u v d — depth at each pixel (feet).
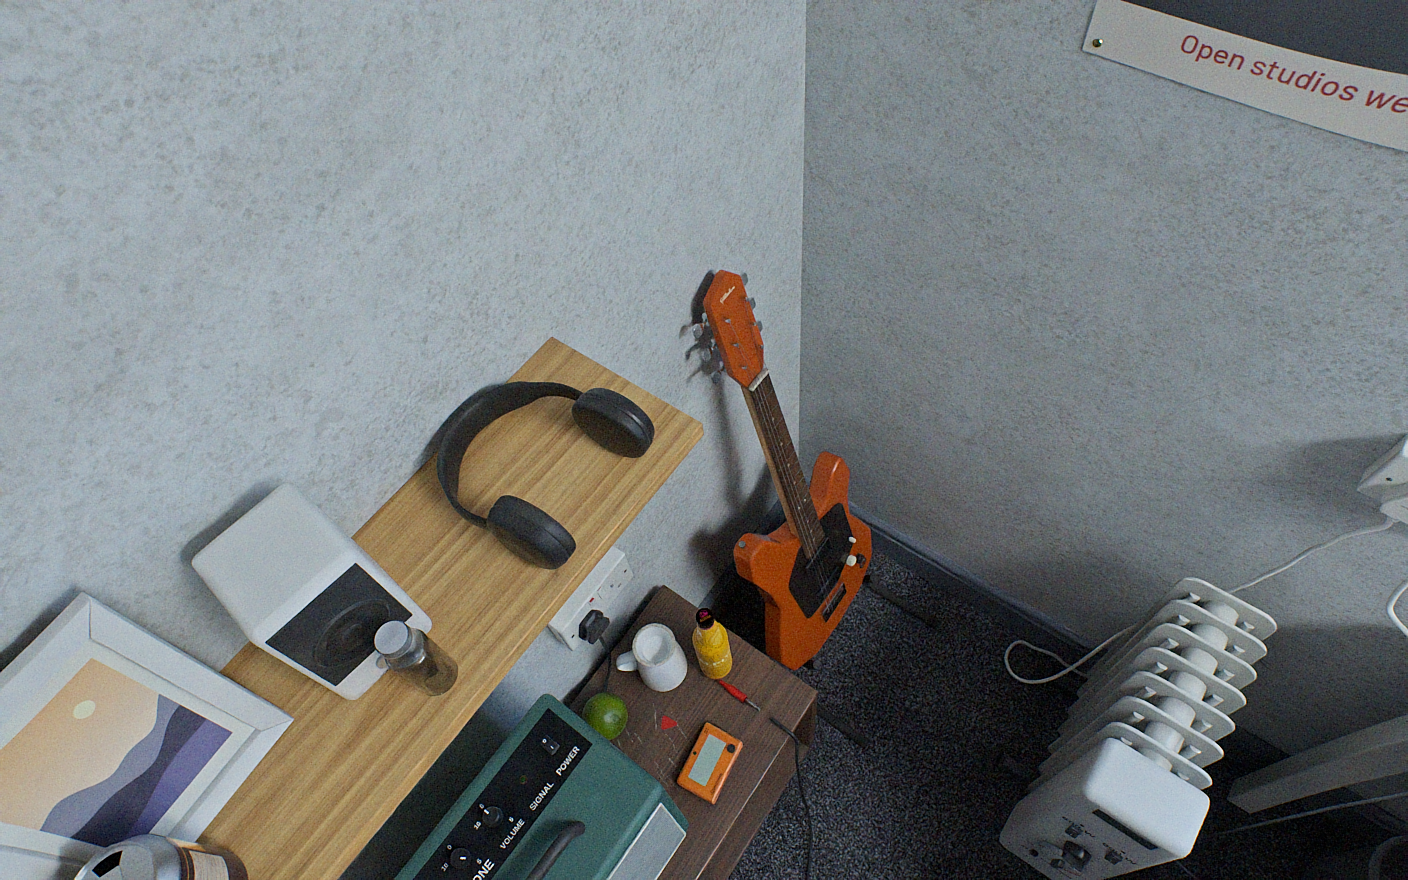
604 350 3.253
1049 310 3.647
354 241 2.073
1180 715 3.772
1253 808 5.148
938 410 4.685
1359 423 3.089
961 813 5.427
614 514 2.522
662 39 2.663
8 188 1.430
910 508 5.720
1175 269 3.113
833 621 5.659
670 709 4.527
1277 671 4.506
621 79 2.593
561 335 2.971
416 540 2.546
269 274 1.926
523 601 2.406
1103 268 3.312
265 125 1.751
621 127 2.702
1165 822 3.463
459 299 2.467
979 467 4.851
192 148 1.650
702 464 4.683
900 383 4.717
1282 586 3.996
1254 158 2.632
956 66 3.061
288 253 1.940
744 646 4.664
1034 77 2.904
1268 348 3.105
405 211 2.156
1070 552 4.919
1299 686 4.481
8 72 1.360
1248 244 2.857
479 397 2.665
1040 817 4.209
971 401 4.445
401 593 2.197
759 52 3.158
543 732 3.467
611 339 3.257
